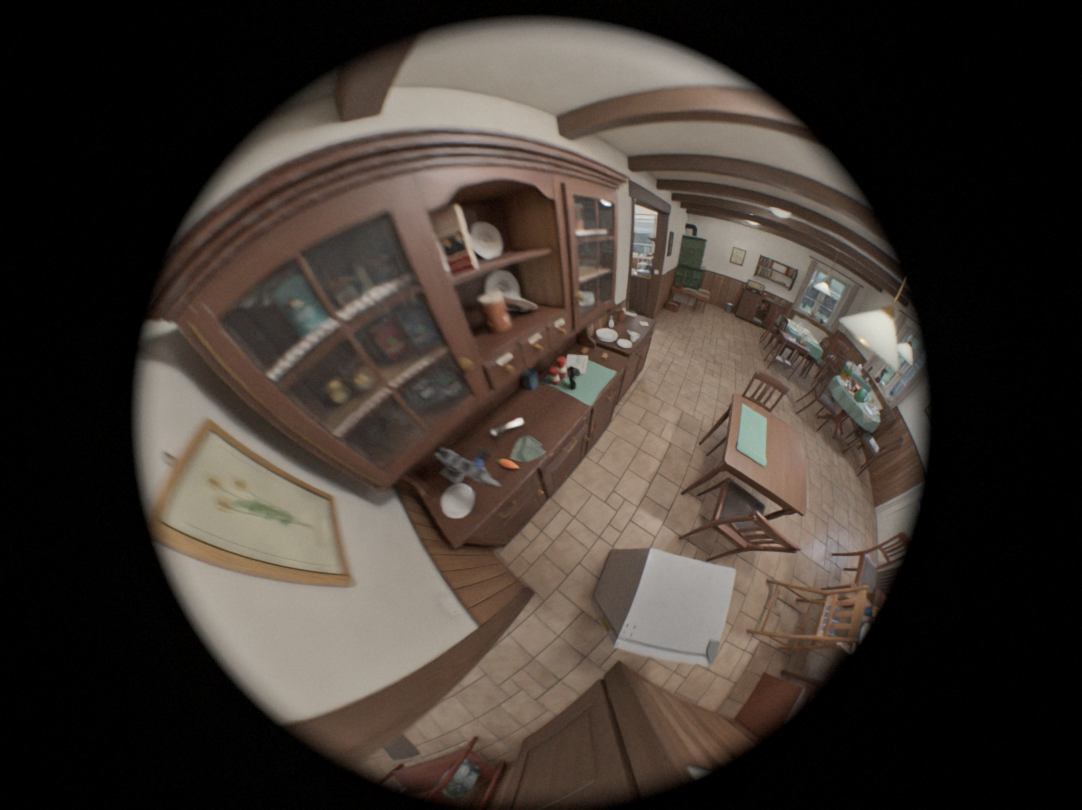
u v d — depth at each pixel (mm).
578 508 1572
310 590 158
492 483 649
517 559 1373
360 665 112
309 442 307
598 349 1490
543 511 1609
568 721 373
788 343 1566
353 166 105
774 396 1740
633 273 3165
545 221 549
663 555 605
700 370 2341
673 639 369
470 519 821
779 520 909
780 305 2198
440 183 242
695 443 1692
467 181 272
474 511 844
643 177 1023
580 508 1570
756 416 958
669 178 1044
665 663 596
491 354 642
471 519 820
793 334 1569
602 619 682
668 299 4046
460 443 1117
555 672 734
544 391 1275
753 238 1911
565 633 938
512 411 1209
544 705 543
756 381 1989
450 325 460
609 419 1827
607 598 790
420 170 196
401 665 169
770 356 2267
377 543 462
